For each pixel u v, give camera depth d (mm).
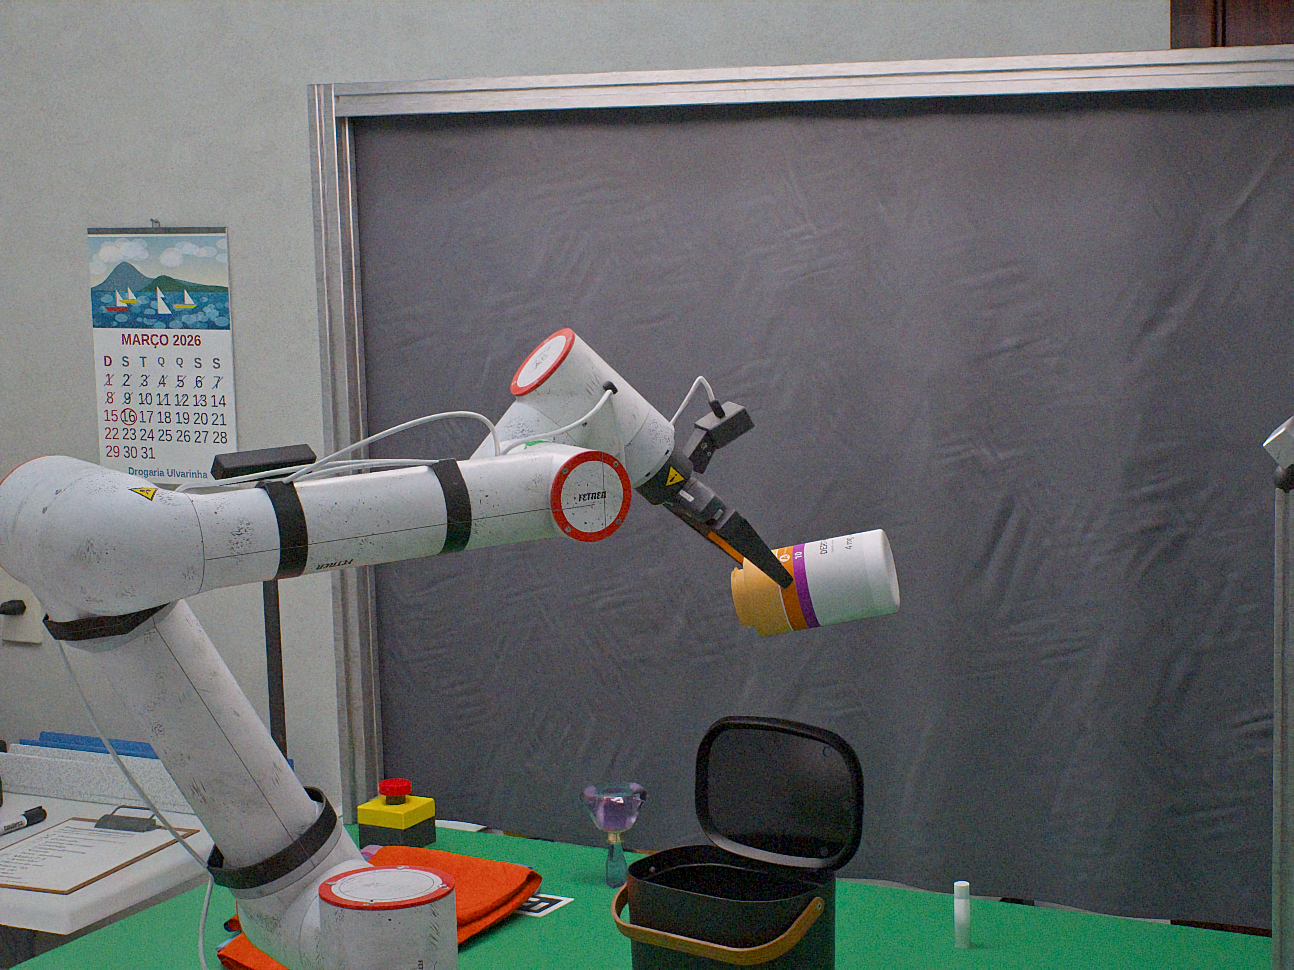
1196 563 2623
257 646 3935
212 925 2765
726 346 2854
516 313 2976
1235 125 2537
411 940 2094
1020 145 2652
